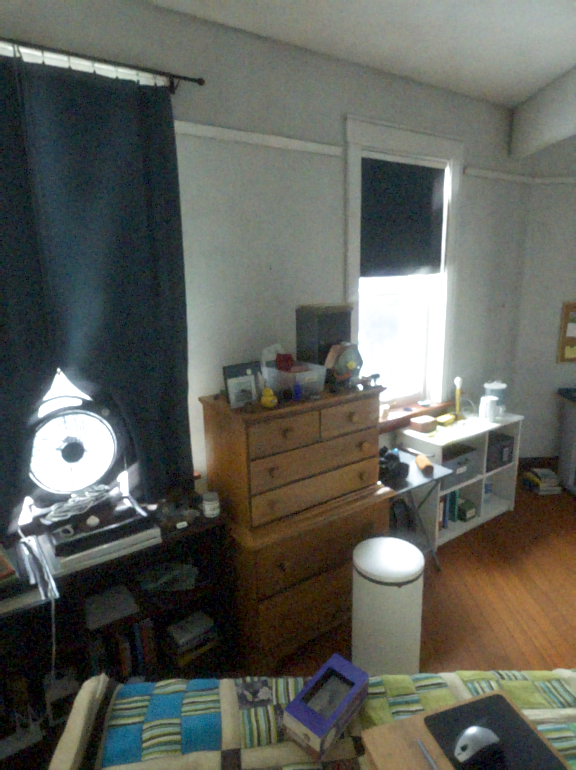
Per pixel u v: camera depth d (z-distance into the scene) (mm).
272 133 2428
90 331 2020
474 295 3608
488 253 3616
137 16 1987
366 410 2364
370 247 2952
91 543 1825
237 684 1473
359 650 2166
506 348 3978
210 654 2234
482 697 1109
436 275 3380
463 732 990
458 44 2444
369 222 2912
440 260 3339
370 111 2756
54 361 1956
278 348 2480
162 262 2155
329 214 2717
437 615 2622
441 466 3143
